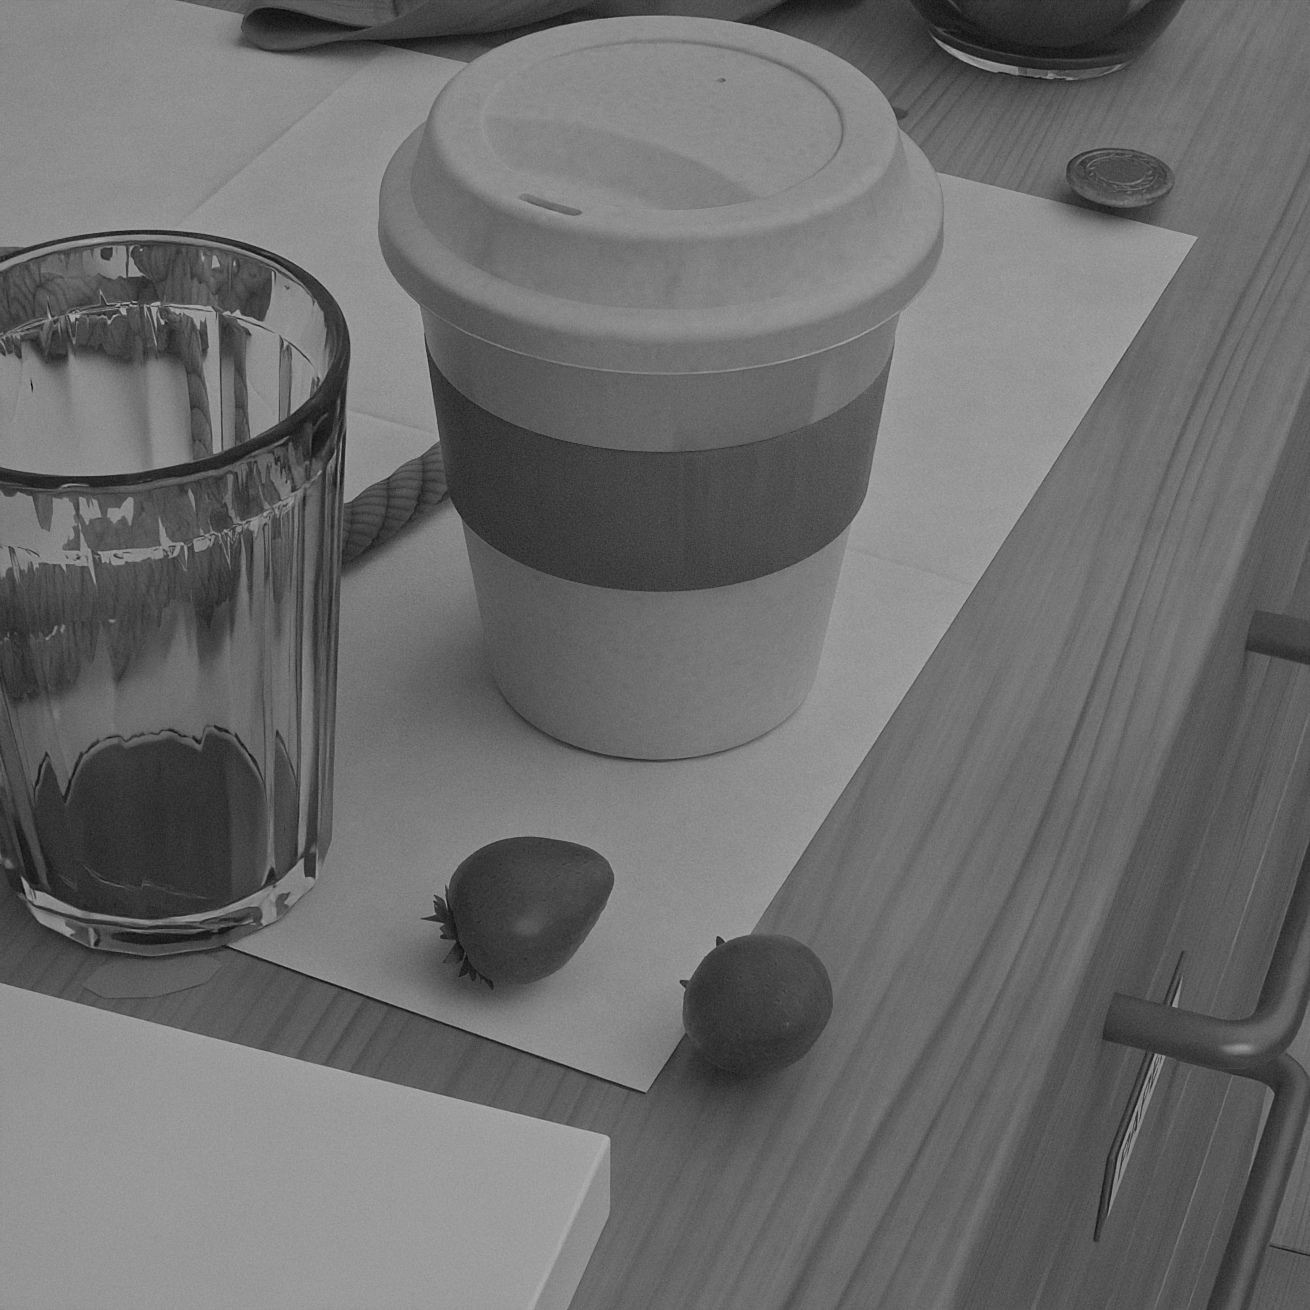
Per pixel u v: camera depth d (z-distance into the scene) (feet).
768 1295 1.535
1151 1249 3.241
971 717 1.889
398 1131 1.538
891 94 2.505
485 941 1.653
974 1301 1.612
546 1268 1.471
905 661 1.926
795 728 1.874
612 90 1.723
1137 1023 2.247
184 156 2.408
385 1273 1.466
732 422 1.661
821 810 1.817
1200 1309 4.469
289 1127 1.538
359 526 1.977
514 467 1.709
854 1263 1.552
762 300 1.616
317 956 1.715
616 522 1.705
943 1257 1.555
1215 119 2.487
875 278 1.640
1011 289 2.268
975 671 1.923
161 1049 1.578
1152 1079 2.672
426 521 2.033
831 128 1.693
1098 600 1.982
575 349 1.609
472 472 1.746
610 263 1.601
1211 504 2.066
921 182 1.717
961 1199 1.586
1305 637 2.602
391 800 1.818
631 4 2.560
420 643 1.933
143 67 2.525
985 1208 1.585
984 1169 1.602
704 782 1.835
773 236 1.606
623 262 1.599
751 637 1.790
